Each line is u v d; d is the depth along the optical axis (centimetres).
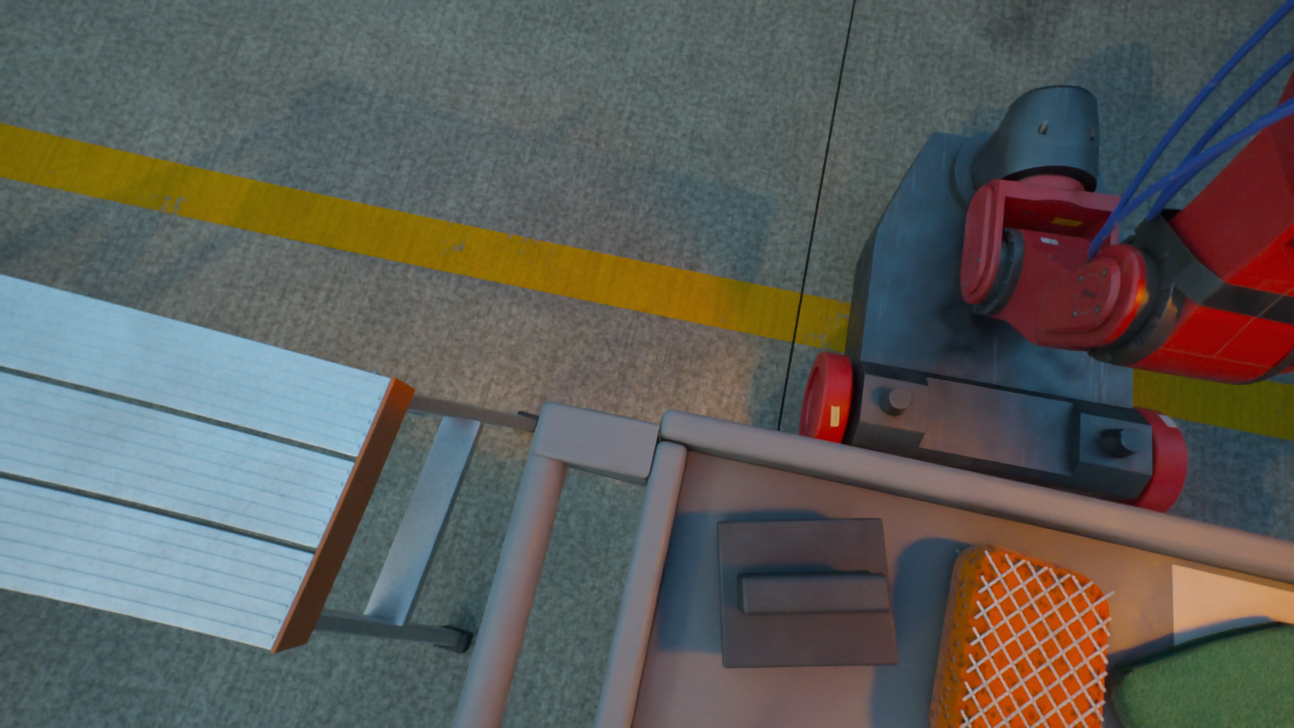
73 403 76.8
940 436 108.3
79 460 75.1
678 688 41.5
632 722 41.0
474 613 118.5
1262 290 61.6
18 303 79.5
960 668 38.7
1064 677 38.3
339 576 119.8
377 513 122.7
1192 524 41.7
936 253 119.0
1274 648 41.2
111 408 76.6
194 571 72.4
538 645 117.3
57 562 72.6
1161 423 110.3
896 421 106.7
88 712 114.5
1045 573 39.9
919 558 43.7
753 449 42.4
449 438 102.1
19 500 74.2
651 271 135.6
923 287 117.3
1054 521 41.9
